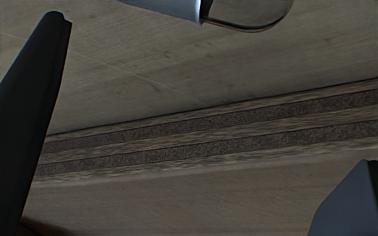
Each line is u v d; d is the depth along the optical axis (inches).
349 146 6.68
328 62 6.94
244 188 7.88
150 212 9.29
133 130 8.90
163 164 8.25
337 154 6.76
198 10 5.65
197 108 8.39
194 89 8.06
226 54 7.32
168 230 9.65
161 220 9.42
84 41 7.89
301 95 7.36
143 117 8.96
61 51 3.84
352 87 6.98
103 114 9.21
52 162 9.73
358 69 6.90
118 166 8.77
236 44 7.13
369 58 6.71
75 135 9.67
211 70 7.65
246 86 7.71
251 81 7.60
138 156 8.61
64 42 3.90
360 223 4.39
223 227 9.00
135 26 7.38
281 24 6.67
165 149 8.35
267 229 8.65
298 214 8.04
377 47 6.55
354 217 4.47
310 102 7.24
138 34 7.48
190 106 8.40
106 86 8.58
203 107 8.34
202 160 7.86
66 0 7.35
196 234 9.47
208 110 8.18
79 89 8.84
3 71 9.02
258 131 7.52
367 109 6.74
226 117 7.93
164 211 9.12
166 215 9.22
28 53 3.69
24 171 3.22
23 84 3.52
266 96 7.76
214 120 8.04
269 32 6.82
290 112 7.35
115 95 8.70
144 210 9.29
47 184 9.62
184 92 8.18
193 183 8.16
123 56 7.92
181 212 8.99
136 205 9.23
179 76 7.93
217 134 7.90
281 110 7.45
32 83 3.56
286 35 6.78
